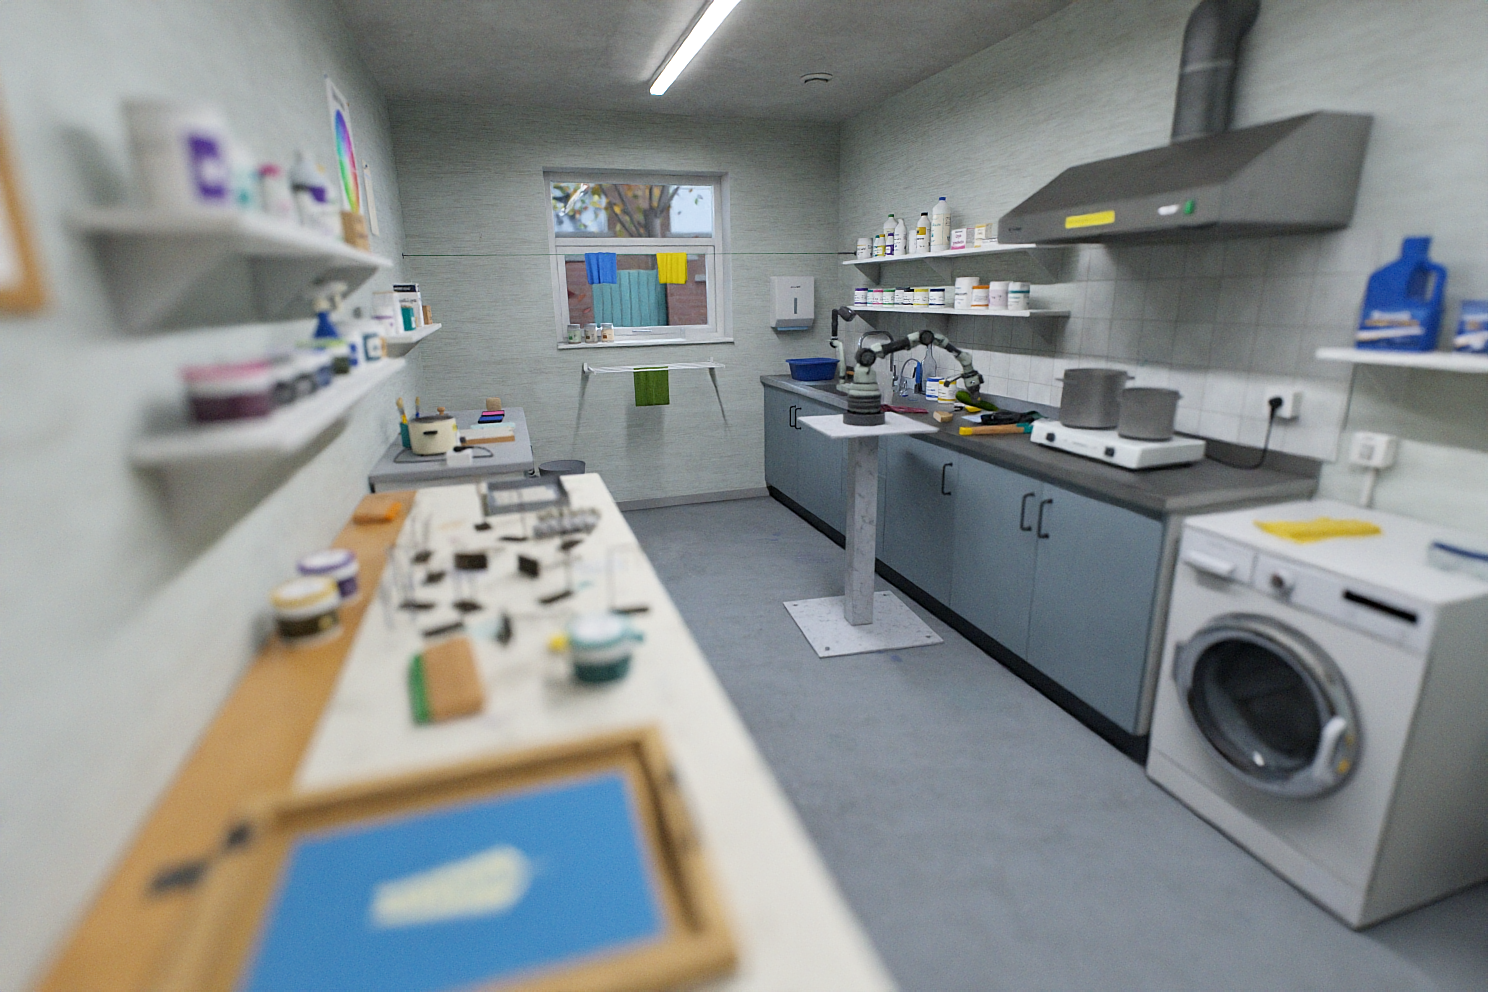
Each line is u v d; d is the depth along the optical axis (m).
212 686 1.150
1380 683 1.589
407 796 0.925
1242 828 1.945
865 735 2.492
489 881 0.795
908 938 1.711
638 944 0.714
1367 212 2.014
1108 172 2.465
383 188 3.612
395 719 1.114
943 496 3.134
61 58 0.911
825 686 2.805
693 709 1.124
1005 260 3.463
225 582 1.240
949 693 2.739
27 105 0.833
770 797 0.926
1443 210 1.853
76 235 0.904
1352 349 1.968
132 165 0.946
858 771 2.307
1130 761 2.328
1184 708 2.027
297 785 0.968
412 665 1.243
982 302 3.419
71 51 0.936
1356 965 1.621
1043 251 3.088
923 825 2.070
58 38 0.909
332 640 1.378
